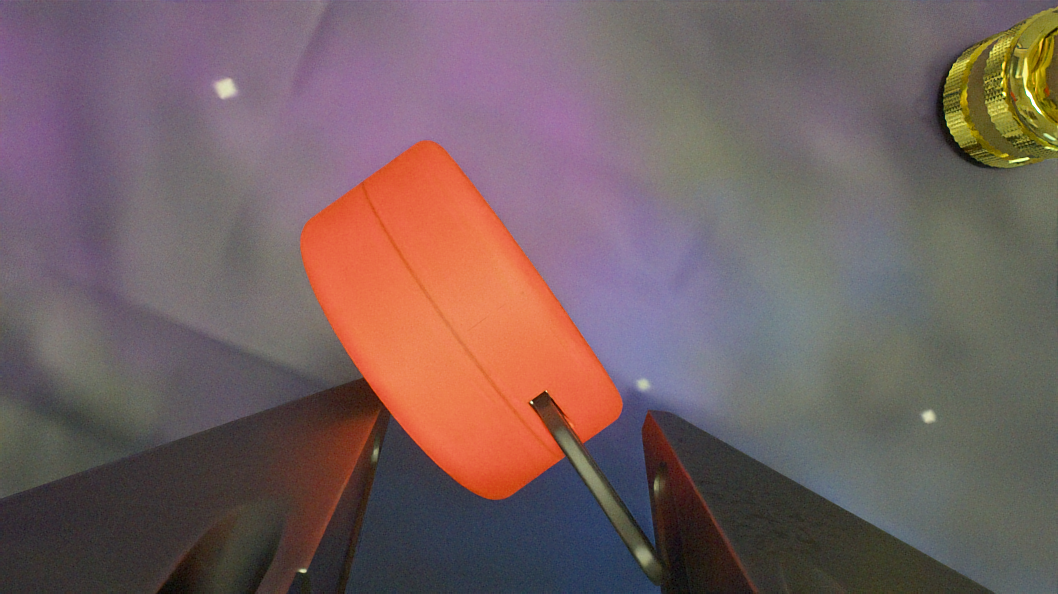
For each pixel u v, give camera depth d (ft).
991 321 0.529
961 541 0.532
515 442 0.322
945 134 0.523
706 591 0.244
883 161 0.522
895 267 0.524
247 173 0.502
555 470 0.517
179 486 0.215
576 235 0.513
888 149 0.522
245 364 0.506
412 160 0.341
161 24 0.497
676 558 0.288
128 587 0.165
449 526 0.515
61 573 0.166
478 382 0.302
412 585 0.515
